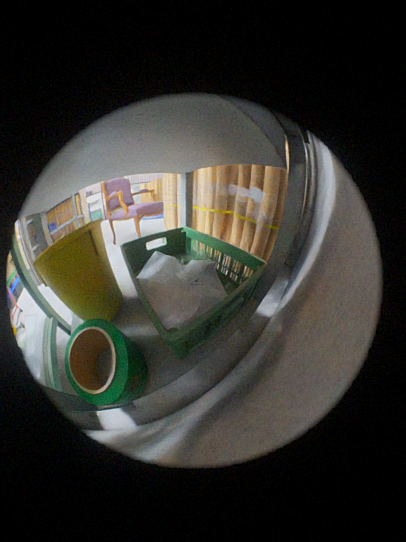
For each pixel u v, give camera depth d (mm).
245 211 407
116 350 136
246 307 331
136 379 127
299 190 111
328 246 117
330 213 103
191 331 130
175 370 194
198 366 342
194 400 236
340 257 61
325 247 136
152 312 145
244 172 286
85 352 139
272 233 386
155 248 447
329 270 94
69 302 146
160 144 90
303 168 64
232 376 241
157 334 260
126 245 355
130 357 140
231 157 144
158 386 160
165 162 192
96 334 166
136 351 180
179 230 472
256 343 365
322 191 161
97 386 97
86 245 149
